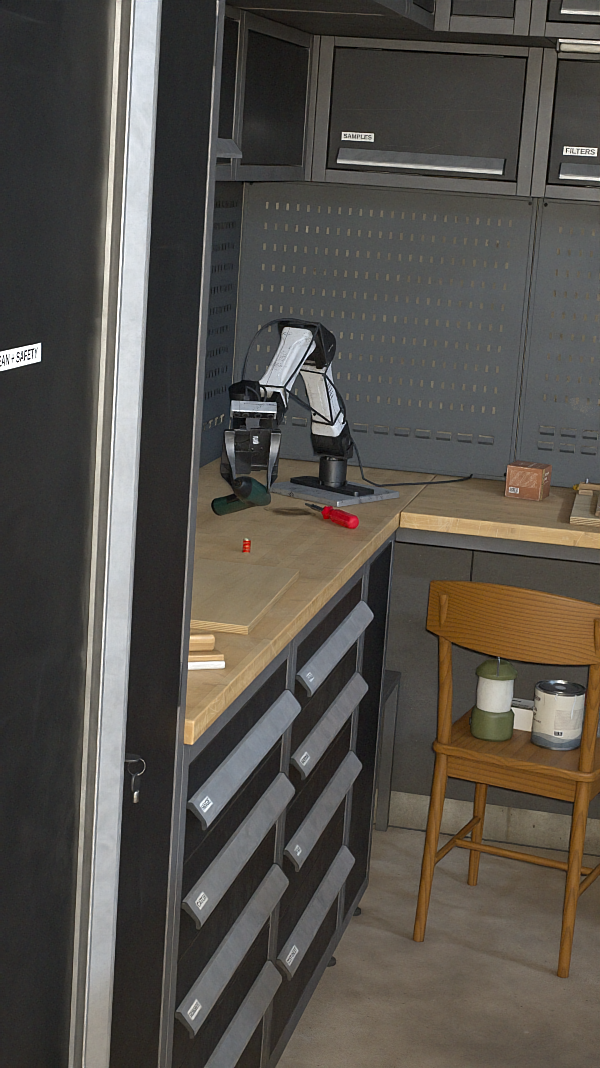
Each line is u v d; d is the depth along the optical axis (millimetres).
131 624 2203
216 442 4555
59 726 1984
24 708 1870
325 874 3707
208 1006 2696
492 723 4103
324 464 4178
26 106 1700
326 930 3795
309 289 4557
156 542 2270
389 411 4568
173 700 2428
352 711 3639
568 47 3826
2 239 1677
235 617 2992
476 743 4096
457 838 4289
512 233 4424
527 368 4475
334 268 4533
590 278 4482
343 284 4536
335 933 3902
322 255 4534
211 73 2283
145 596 2248
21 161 1702
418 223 4469
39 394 1814
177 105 2158
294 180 4215
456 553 4662
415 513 4056
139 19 1946
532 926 4268
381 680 4154
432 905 4348
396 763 4798
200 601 3082
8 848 1869
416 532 4105
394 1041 3668
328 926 3814
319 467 4199
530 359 4469
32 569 1848
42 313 1798
